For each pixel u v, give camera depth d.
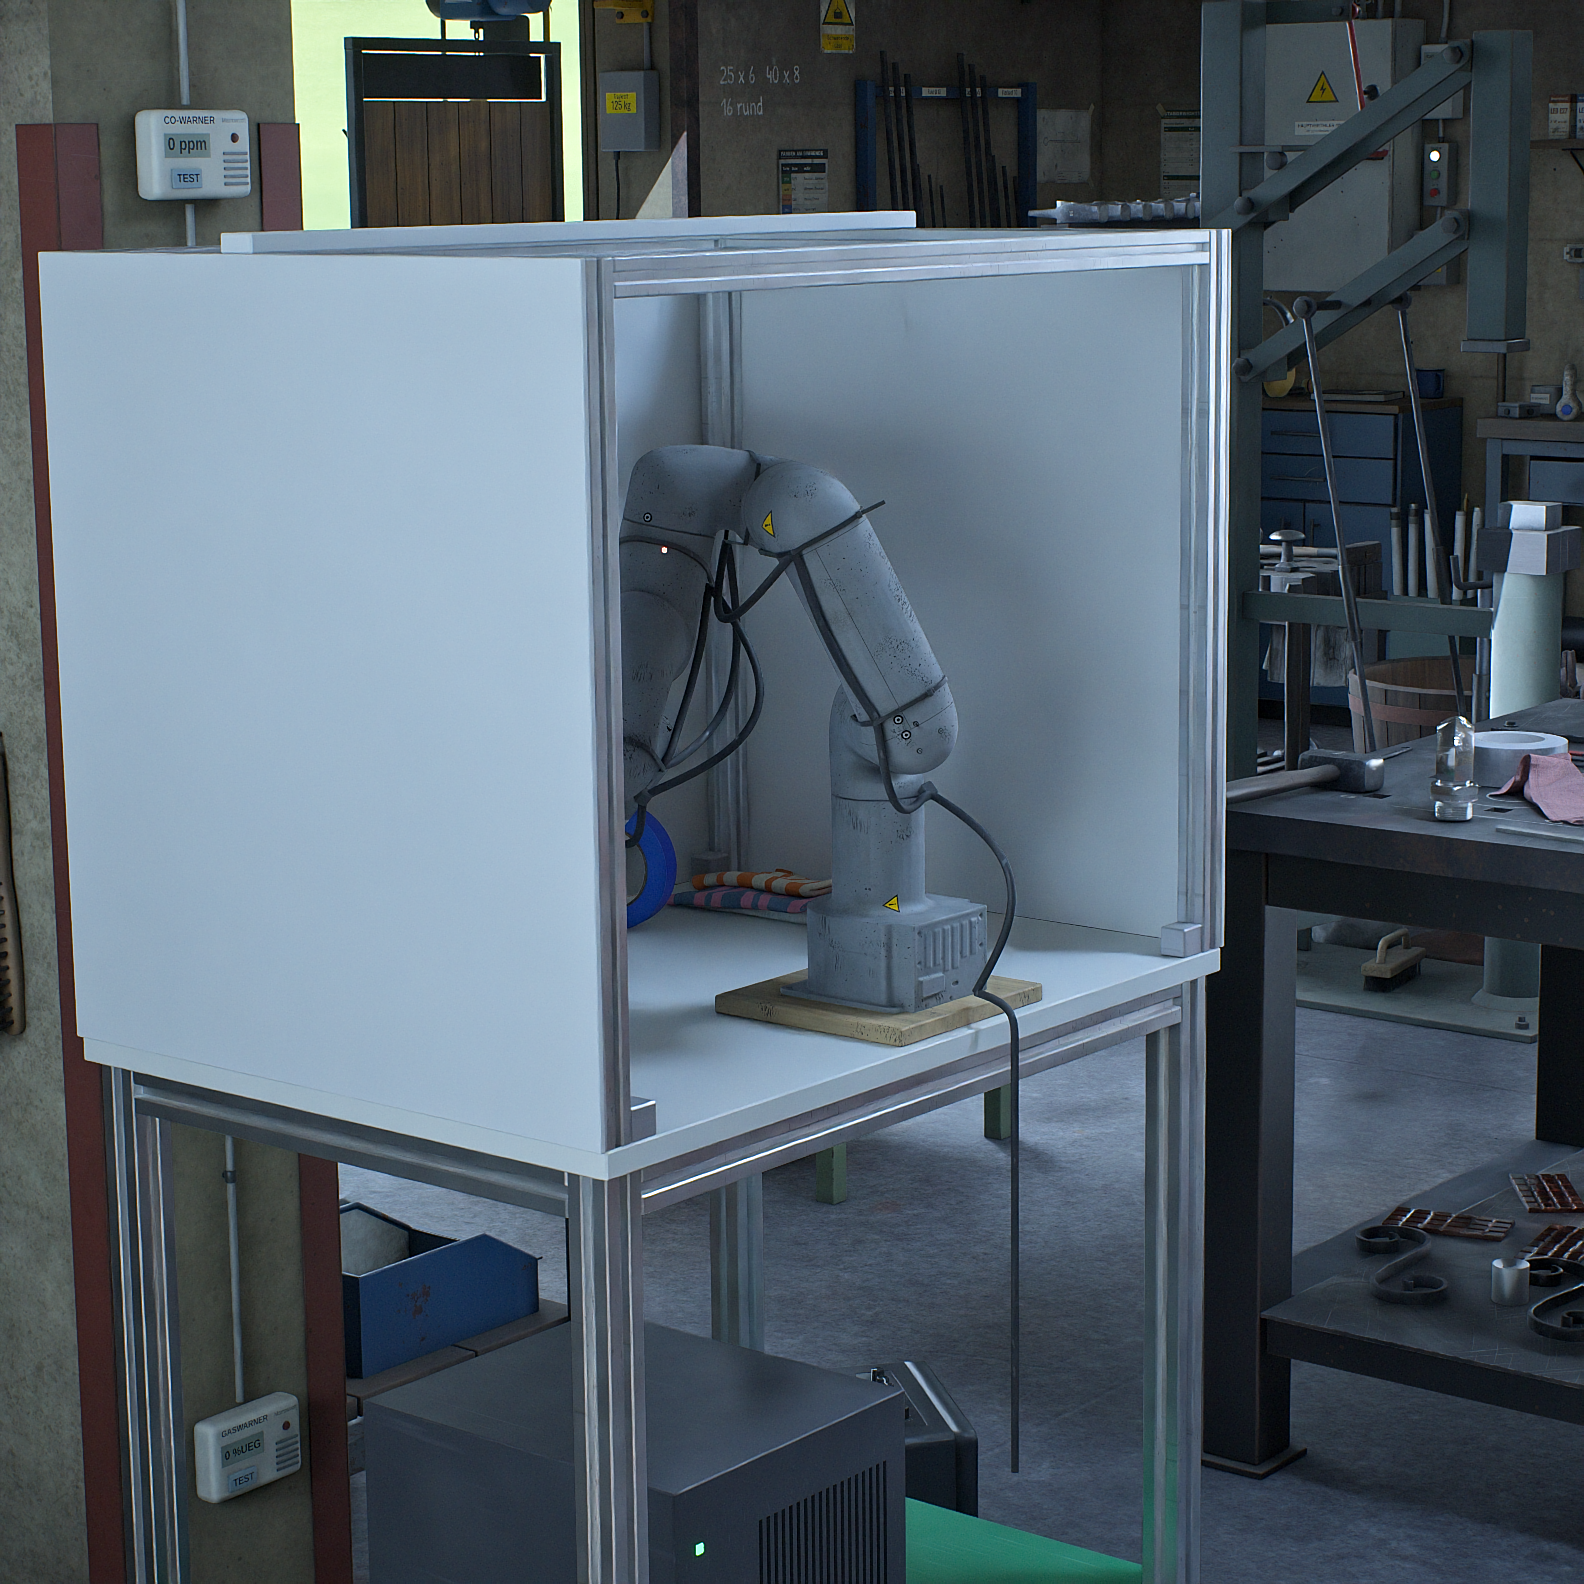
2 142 3.211
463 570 2.603
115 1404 3.378
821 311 3.441
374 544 2.659
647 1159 2.644
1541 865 3.873
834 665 2.854
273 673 2.752
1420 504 9.596
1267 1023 4.164
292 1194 3.539
